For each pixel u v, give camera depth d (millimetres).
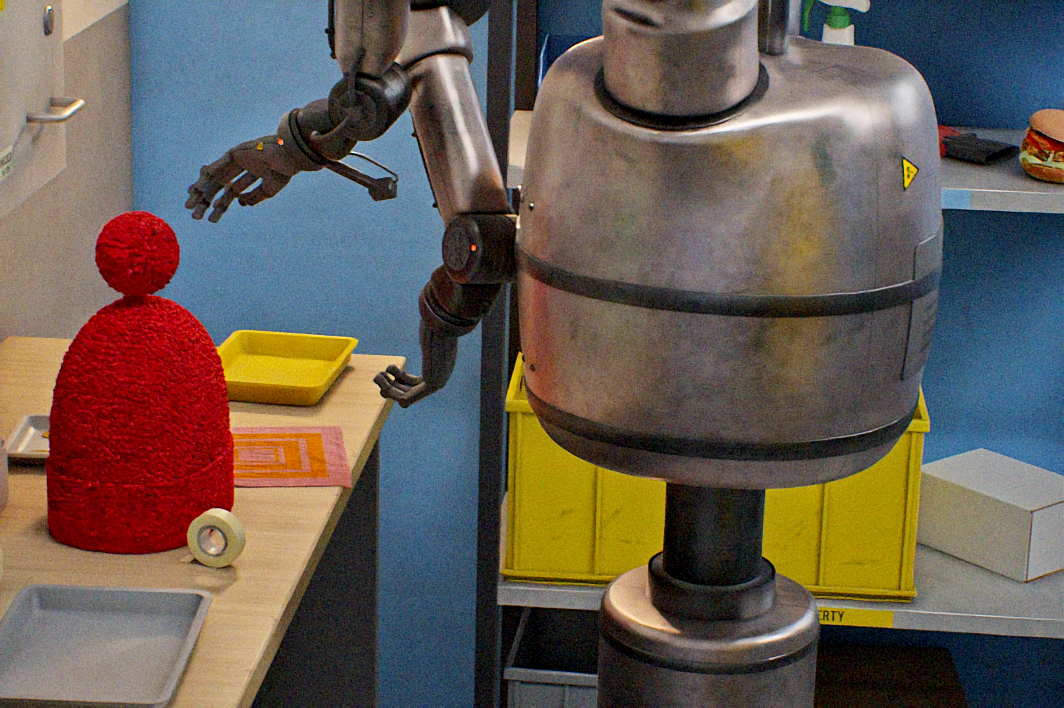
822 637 3920
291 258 3818
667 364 2199
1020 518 3521
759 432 2211
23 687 2164
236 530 2438
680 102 2126
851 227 2165
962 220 3706
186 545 2507
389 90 2405
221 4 3713
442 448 3886
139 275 2469
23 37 2593
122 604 2314
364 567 3208
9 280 3186
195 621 2247
